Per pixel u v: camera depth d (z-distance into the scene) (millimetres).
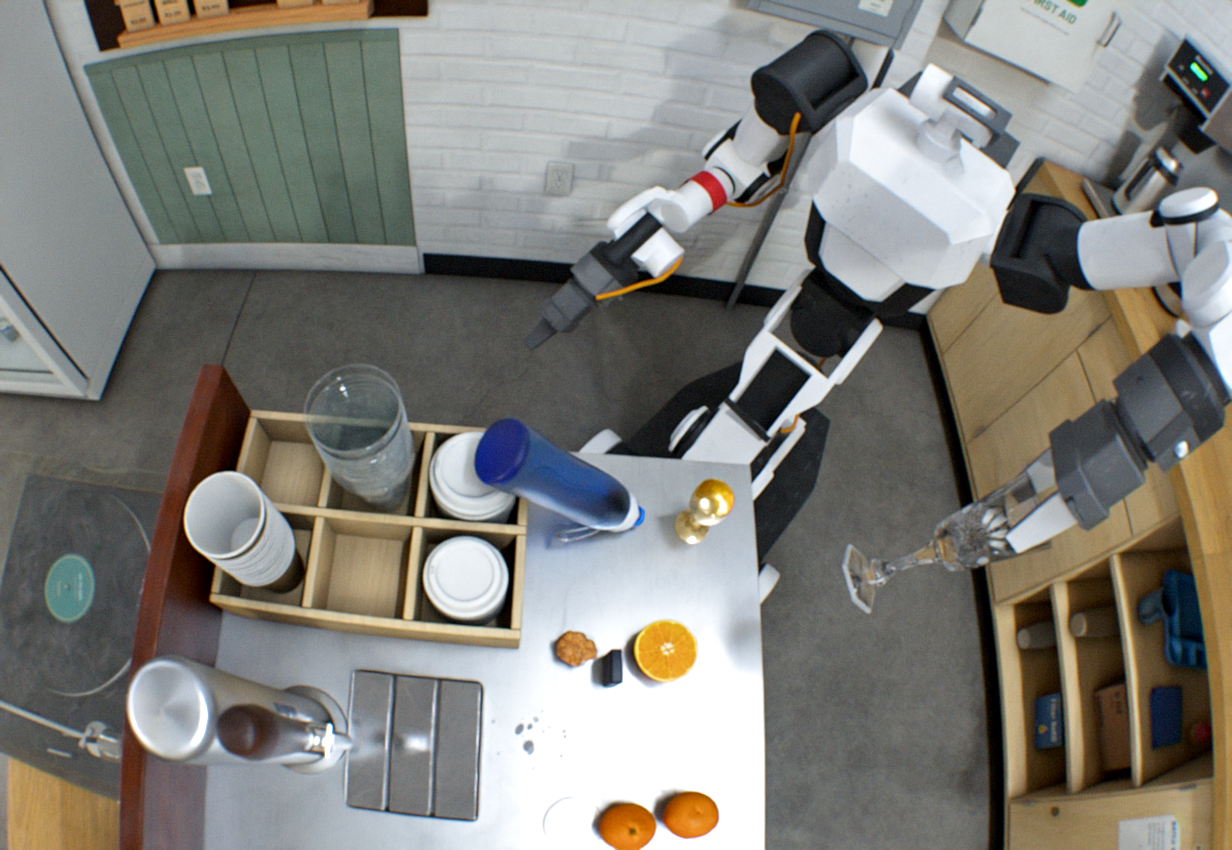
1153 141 1270
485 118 1520
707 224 1852
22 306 1212
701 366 2025
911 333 2234
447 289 2042
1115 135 1301
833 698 1584
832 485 1888
